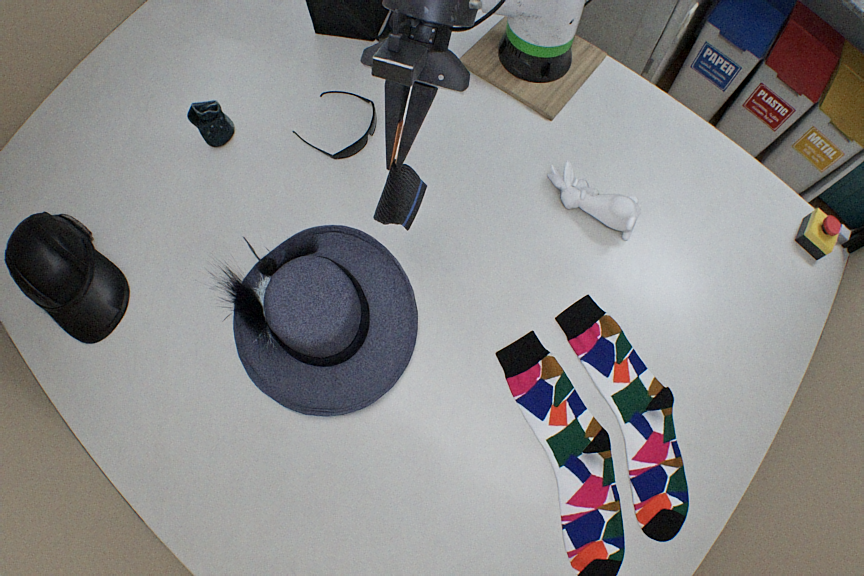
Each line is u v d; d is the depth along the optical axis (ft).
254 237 2.821
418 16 1.408
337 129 3.001
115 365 2.643
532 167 2.865
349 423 2.505
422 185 2.138
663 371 2.495
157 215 2.904
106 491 2.334
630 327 2.572
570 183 2.702
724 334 2.529
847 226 5.235
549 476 2.381
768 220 2.709
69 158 3.096
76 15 3.063
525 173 2.855
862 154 3.976
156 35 3.385
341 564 2.302
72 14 3.026
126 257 2.835
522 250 2.722
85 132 3.153
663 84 5.910
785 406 2.388
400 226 2.794
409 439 2.470
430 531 2.334
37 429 2.232
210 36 3.325
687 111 2.950
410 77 1.403
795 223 2.696
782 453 2.178
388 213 2.015
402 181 1.958
